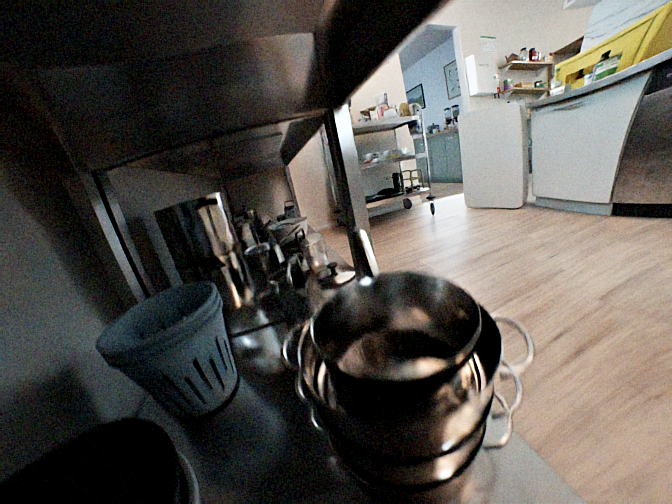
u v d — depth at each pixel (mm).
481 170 1907
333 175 2385
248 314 746
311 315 444
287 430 353
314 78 492
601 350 514
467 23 2269
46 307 336
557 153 1437
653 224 1055
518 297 815
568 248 1037
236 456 320
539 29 2550
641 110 1030
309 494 258
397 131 2436
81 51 230
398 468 172
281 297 439
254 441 342
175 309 491
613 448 353
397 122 2030
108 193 473
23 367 293
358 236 433
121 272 469
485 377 218
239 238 1225
